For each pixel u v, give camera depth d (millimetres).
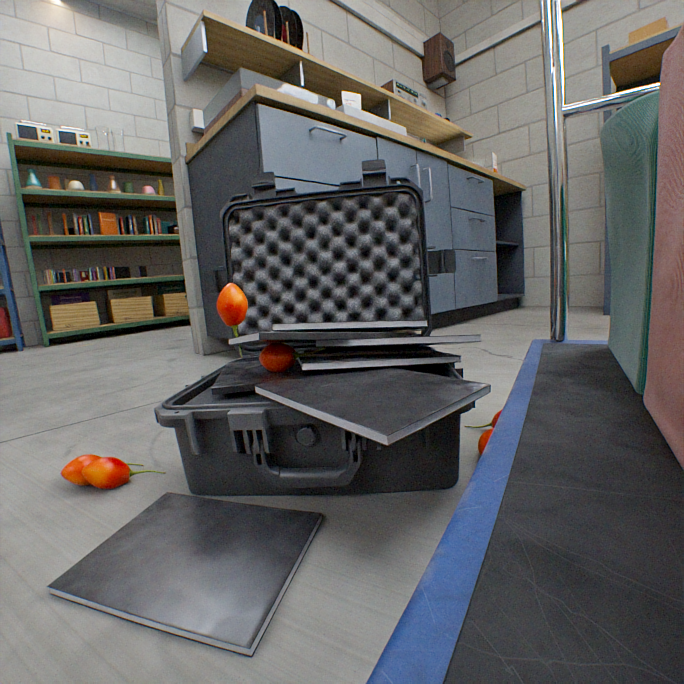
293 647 245
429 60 2466
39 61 2729
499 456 191
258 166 1042
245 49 1405
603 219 2140
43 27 2715
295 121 1089
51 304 2992
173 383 1112
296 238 689
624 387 267
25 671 228
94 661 236
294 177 1108
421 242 681
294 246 706
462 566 118
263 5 1404
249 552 337
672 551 107
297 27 1508
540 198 2401
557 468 167
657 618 86
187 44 1322
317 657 236
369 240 683
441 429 418
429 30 2563
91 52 2980
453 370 490
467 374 949
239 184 1145
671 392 166
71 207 3015
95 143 3100
